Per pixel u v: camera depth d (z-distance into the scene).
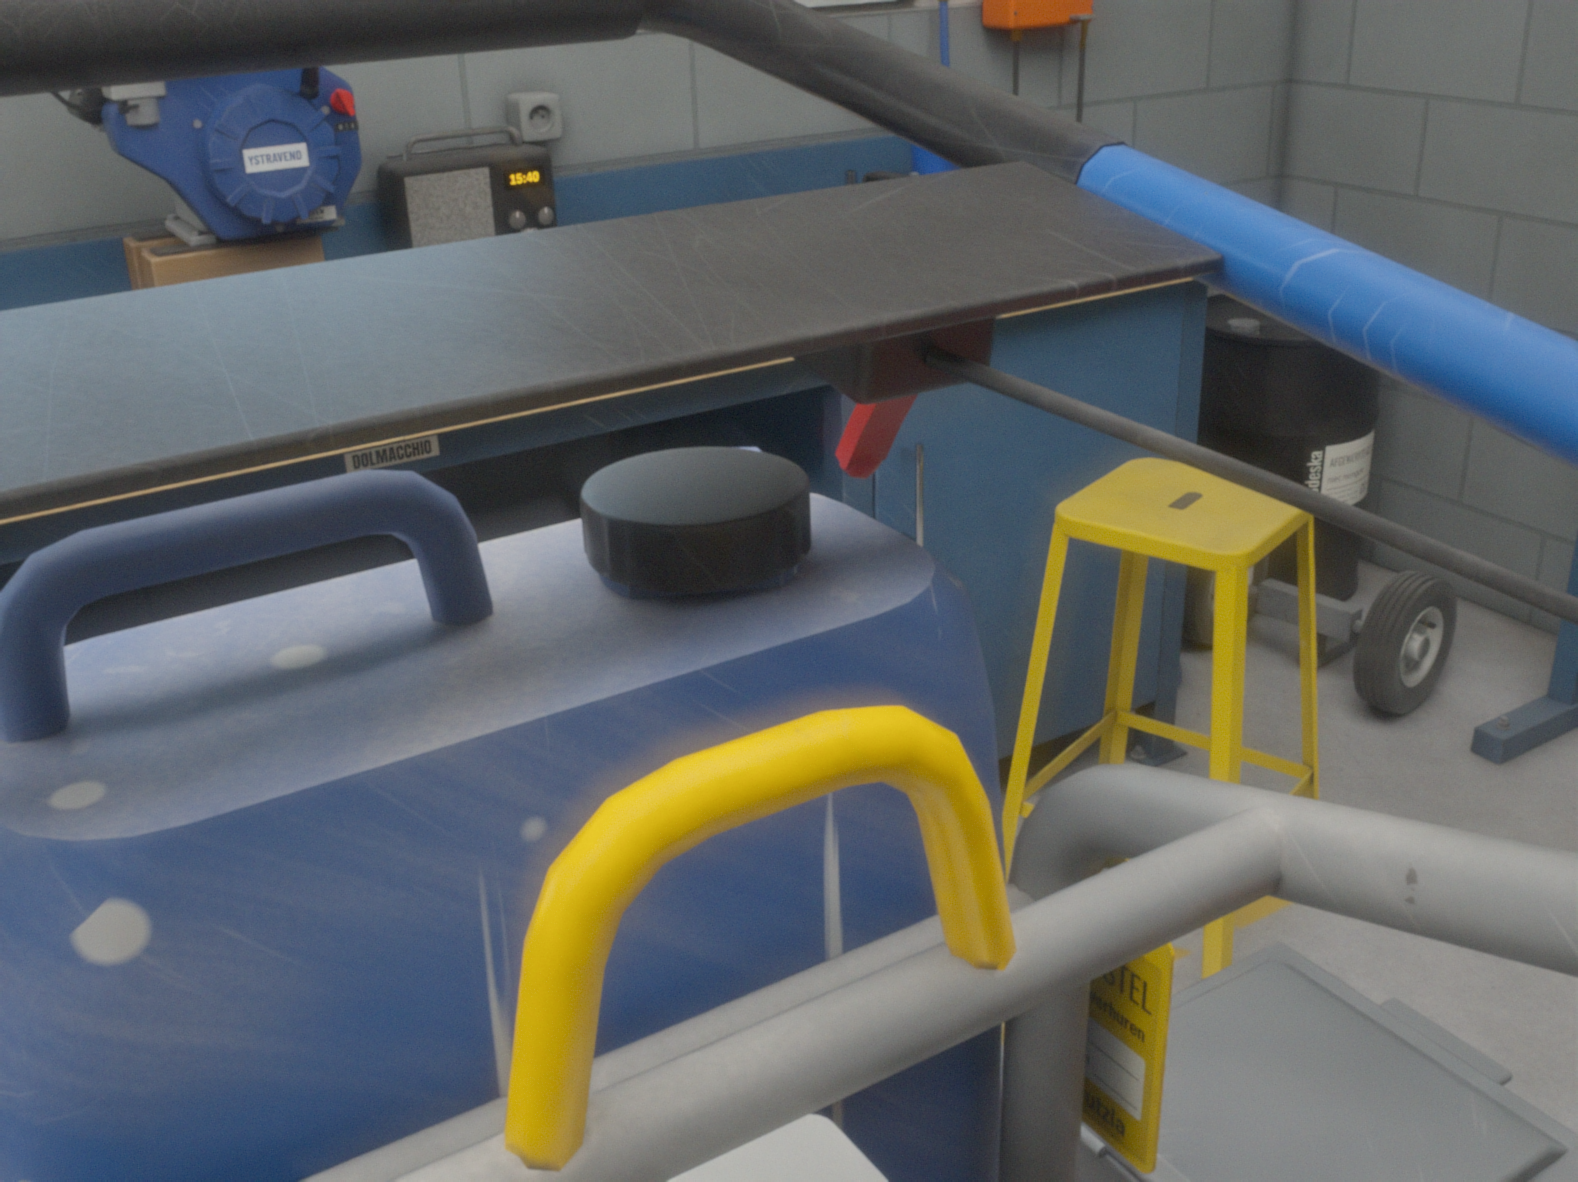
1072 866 0.465
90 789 0.360
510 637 0.428
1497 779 2.655
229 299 0.369
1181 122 3.232
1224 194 0.451
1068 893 0.372
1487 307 0.390
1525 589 0.339
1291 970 1.357
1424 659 2.882
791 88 2.722
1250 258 0.434
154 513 1.685
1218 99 3.266
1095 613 2.530
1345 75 3.239
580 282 0.390
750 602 0.444
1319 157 3.347
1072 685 2.558
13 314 0.354
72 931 0.343
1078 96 2.925
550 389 0.341
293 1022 0.377
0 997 0.348
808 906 0.458
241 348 0.346
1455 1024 2.096
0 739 0.383
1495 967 2.202
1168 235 0.448
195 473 0.306
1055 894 0.376
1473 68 2.989
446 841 0.384
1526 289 3.011
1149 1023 0.510
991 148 0.512
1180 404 2.479
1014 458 2.322
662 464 0.475
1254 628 3.213
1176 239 0.445
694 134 2.652
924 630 0.448
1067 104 3.057
